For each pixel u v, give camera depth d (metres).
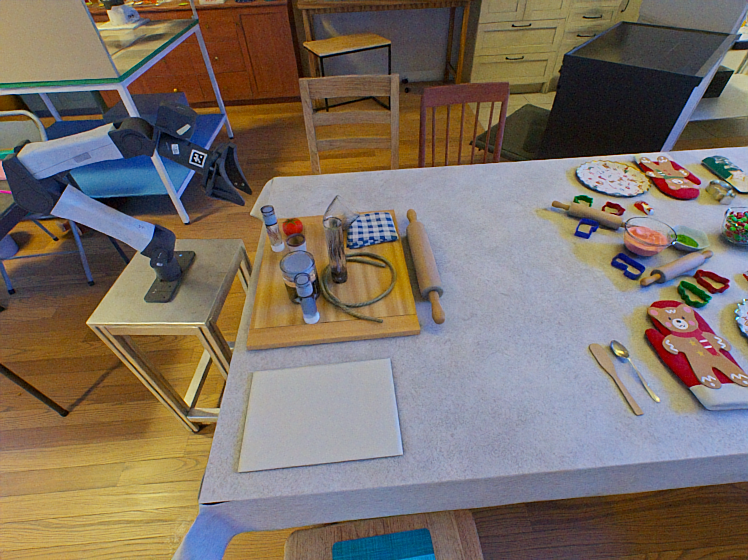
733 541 1.163
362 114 1.595
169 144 0.810
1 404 1.566
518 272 0.957
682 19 2.641
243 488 0.620
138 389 1.596
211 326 0.994
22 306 1.956
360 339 0.822
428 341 0.816
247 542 1.199
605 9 3.336
